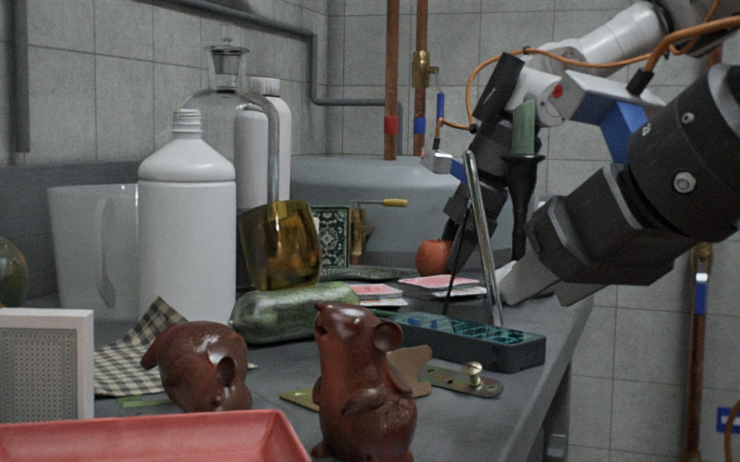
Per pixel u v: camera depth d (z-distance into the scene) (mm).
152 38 1402
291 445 561
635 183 603
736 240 1886
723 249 1895
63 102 1206
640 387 1971
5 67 1100
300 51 1957
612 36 1303
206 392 642
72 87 1222
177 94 1480
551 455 1340
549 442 1368
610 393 1991
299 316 929
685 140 558
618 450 1998
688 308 1926
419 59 1806
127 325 1009
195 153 901
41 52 1160
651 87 1907
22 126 1104
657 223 594
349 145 2117
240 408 641
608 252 606
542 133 1982
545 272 654
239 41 1681
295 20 1923
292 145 1940
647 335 1956
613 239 598
